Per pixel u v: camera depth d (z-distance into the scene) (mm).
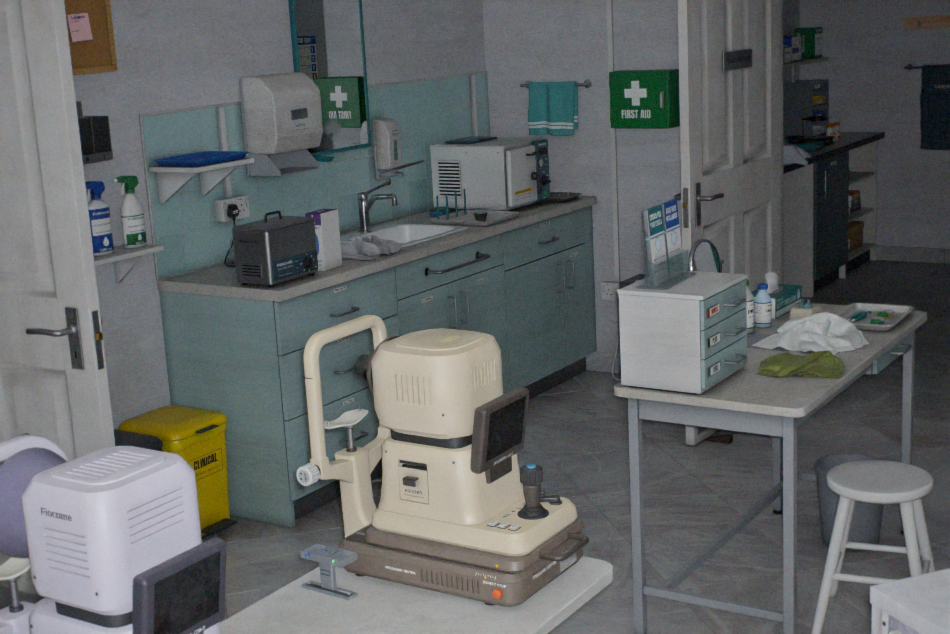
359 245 5385
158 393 5147
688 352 3678
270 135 5329
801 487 5123
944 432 5662
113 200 4888
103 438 3719
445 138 6593
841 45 9129
